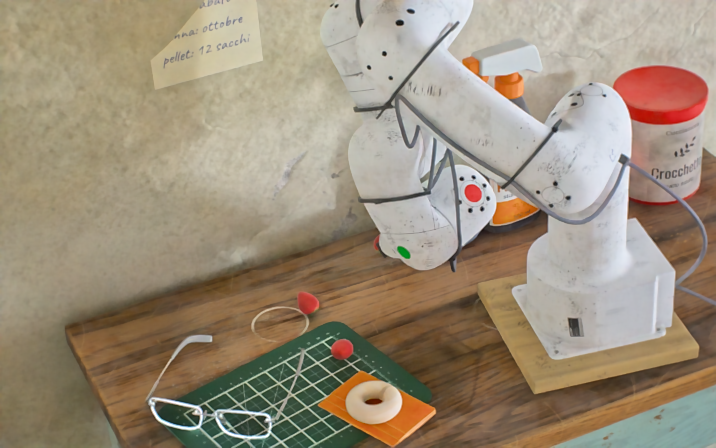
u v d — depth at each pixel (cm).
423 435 158.3
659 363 164.4
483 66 172.9
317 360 168.4
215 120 173.7
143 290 181.2
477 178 165.9
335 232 189.2
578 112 150.5
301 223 186.3
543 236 169.5
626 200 159.6
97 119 167.1
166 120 170.9
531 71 189.3
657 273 162.9
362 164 159.6
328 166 183.7
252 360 169.1
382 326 173.1
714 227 184.7
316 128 180.1
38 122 164.2
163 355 171.3
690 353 164.8
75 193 170.6
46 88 162.6
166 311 177.7
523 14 184.2
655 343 165.2
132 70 165.9
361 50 146.0
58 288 176.0
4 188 166.5
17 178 166.5
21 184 167.1
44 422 185.1
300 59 174.3
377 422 157.9
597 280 162.1
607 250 160.7
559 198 146.2
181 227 179.0
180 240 179.9
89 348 173.1
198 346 172.2
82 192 171.0
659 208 188.5
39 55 160.3
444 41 147.7
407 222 161.0
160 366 169.8
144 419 162.8
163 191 175.5
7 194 167.0
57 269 174.7
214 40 168.3
